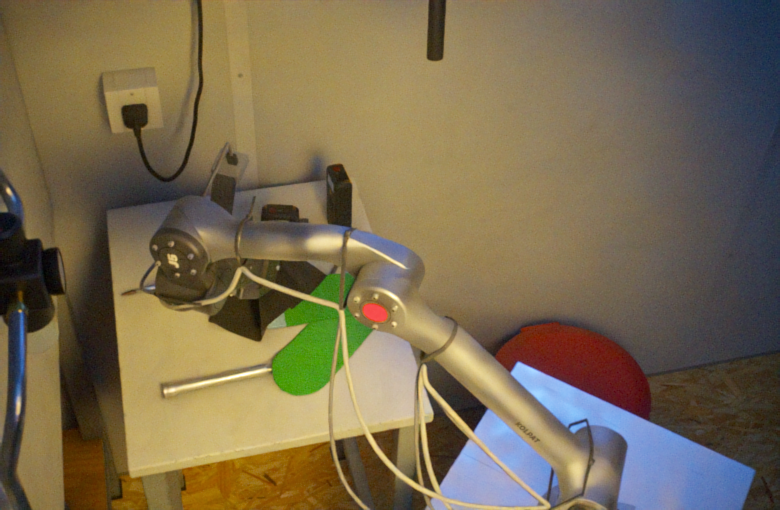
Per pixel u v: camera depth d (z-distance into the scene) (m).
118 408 2.022
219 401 1.369
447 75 1.639
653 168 1.918
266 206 1.467
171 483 1.950
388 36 1.557
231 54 1.508
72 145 1.553
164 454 1.307
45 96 1.481
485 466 1.316
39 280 0.857
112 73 1.475
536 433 1.132
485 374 1.099
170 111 1.554
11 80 1.363
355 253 1.052
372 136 1.690
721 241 2.130
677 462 1.333
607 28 1.653
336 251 1.047
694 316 2.302
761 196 2.058
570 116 1.770
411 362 1.429
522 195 1.880
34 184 1.436
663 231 2.058
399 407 1.375
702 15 1.684
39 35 1.411
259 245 1.062
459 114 1.703
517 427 1.131
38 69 1.447
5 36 1.370
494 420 1.366
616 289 2.157
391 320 1.047
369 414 1.365
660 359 2.393
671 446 1.350
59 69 1.456
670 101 1.805
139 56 1.473
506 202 1.883
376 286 1.026
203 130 1.595
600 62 1.700
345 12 1.508
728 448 2.287
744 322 2.371
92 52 1.450
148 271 1.277
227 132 1.609
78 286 1.763
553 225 1.961
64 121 1.519
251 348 1.434
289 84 1.574
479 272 2.005
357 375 1.409
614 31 1.661
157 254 1.093
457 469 1.311
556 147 1.815
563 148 1.821
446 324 1.079
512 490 1.293
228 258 1.199
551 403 1.390
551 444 1.140
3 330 1.030
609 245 2.047
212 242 1.081
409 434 1.429
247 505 2.134
